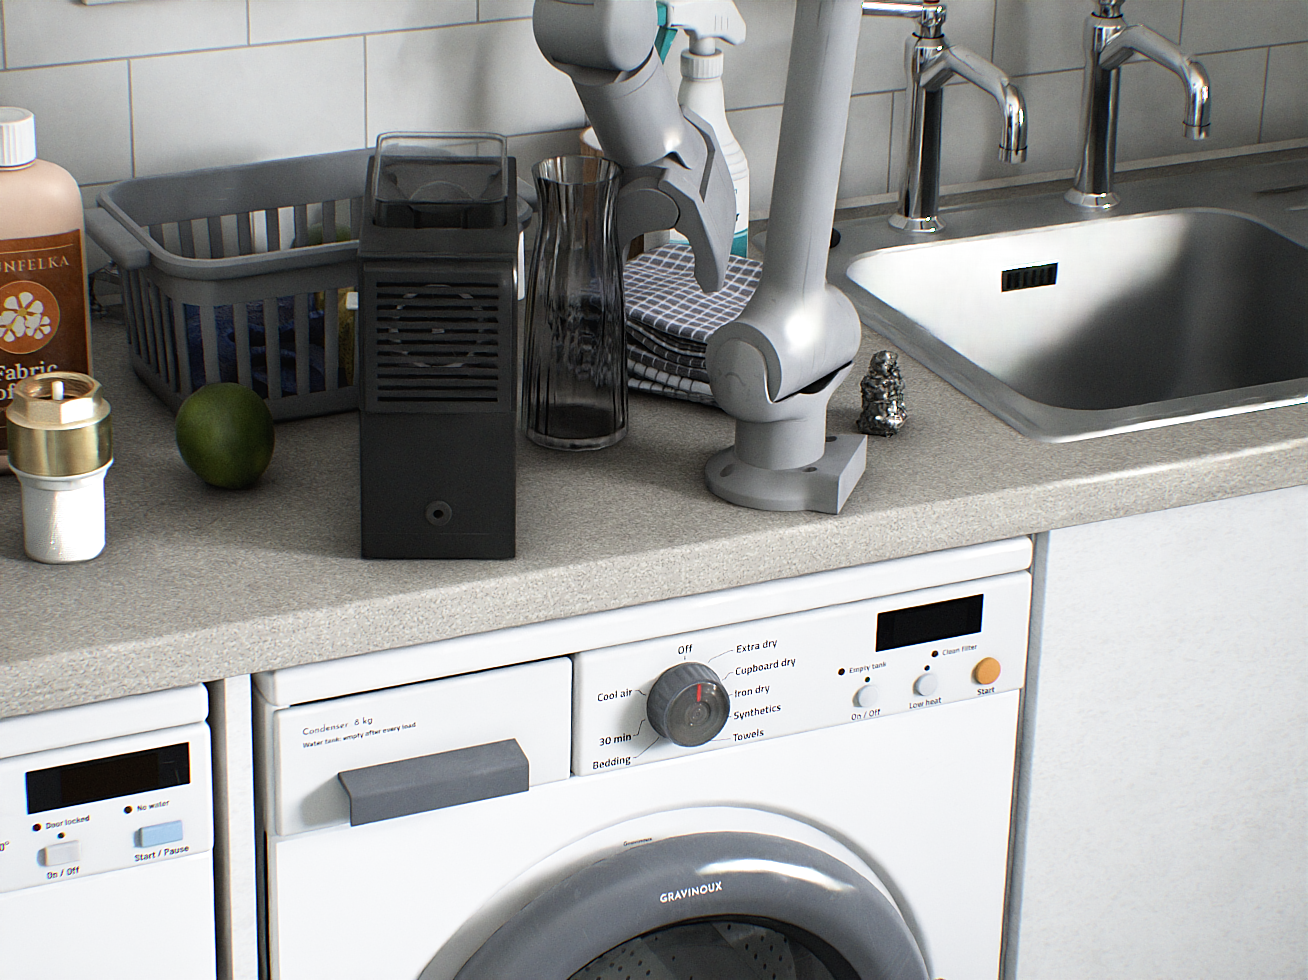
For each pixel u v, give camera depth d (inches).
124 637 85.94
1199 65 111.92
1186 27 122.01
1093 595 99.56
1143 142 123.09
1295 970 108.96
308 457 96.90
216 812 90.86
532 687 92.02
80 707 86.68
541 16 94.30
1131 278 118.81
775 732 96.14
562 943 93.67
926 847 100.44
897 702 97.62
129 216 102.03
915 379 103.54
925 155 114.71
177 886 89.84
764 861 95.89
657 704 93.40
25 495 89.57
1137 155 123.19
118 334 105.52
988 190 120.49
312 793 90.28
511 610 90.14
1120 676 101.18
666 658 93.56
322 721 89.57
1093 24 116.10
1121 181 121.74
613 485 95.54
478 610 89.70
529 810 93.79
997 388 102.74
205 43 106.27
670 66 113.62
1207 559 100.92
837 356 94.52
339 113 109.10
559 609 90.78
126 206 101.86
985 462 97.67
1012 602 98.05
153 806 88.32
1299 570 102.64
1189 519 100.04
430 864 93.05
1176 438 99.65
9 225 92.25
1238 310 119.40
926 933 101.74
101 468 89.15
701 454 97.75
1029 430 99.61
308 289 97.44
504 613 90.08
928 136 114.47
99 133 105.88
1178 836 104.60
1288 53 124.38
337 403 99.63
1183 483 98.40
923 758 99.12
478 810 93.06
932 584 96.71
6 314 93.15
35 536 89.73
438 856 93.06
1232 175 122.33
